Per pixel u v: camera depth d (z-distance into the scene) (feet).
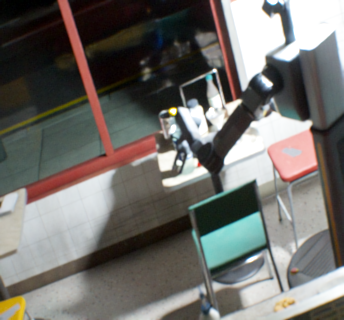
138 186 15.542
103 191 15.471
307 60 10.165
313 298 7.770
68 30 14.280
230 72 15.073
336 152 10.702
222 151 10.616
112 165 15.488
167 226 16.007
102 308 14.868
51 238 15.723
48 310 15.403
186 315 13.859
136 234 15.975
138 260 15.799
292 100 10.591
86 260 16.050
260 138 13.007
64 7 14.096
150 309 14.350
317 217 14.912
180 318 13.846
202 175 12.728
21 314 12.768
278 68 10.515
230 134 10.539
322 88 10.326
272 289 13.636
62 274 16.102
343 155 10.822
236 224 12.762
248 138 13.147
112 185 15.448
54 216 15.533
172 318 13.922
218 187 13.893
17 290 16.101
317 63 10.166
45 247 15.786
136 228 15.919
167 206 15.820
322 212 14.987
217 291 14.121
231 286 14.101
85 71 14.647
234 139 10.595
